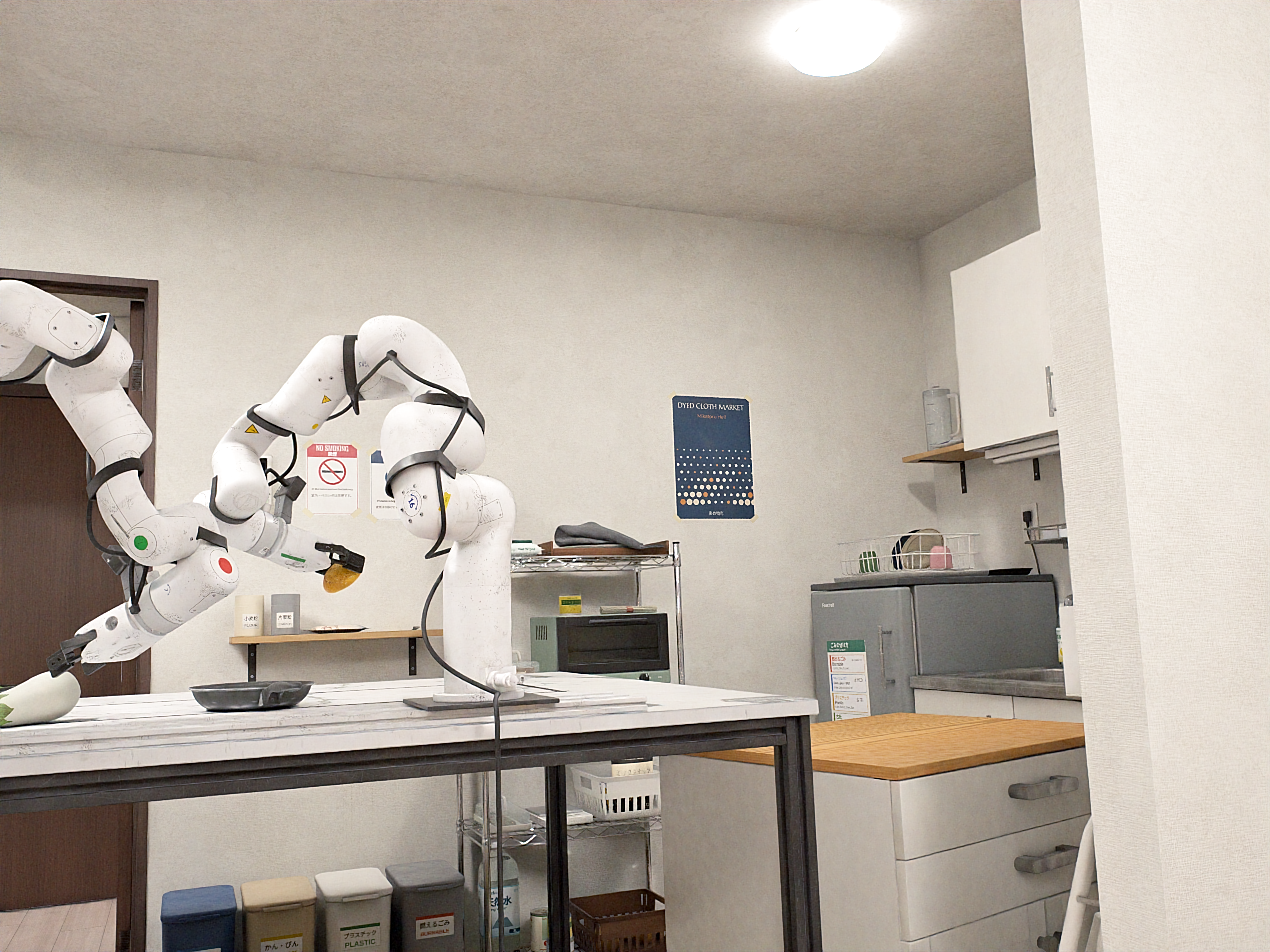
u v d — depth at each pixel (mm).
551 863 2609
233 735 1315
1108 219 1354
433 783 3107
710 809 2121
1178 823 1268
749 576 3577
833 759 1894
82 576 4406
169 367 2987
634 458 3477
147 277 2996
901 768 1771
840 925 1845
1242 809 1309
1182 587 1320
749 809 2035
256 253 3116
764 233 3775
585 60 2642
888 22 2519
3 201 2886
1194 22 1463
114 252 2973
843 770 1857
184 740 1294
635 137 3077
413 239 3297
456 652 1475
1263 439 1407
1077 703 2496
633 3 2403
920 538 3216
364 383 1716
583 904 3145
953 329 3825
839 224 3832
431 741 1390
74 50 2514
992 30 2571
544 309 3428
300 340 3130
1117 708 1313
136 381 3059
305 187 3194
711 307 3657
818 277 3836
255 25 2437
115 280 2957
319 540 1858
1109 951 1319
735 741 1560
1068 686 1459
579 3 2396
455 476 1467
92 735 1258
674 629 3451
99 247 2960
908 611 3107
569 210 3506
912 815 1772
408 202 3306
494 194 3415
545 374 3400
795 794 1584
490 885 2786
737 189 3482
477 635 1472
